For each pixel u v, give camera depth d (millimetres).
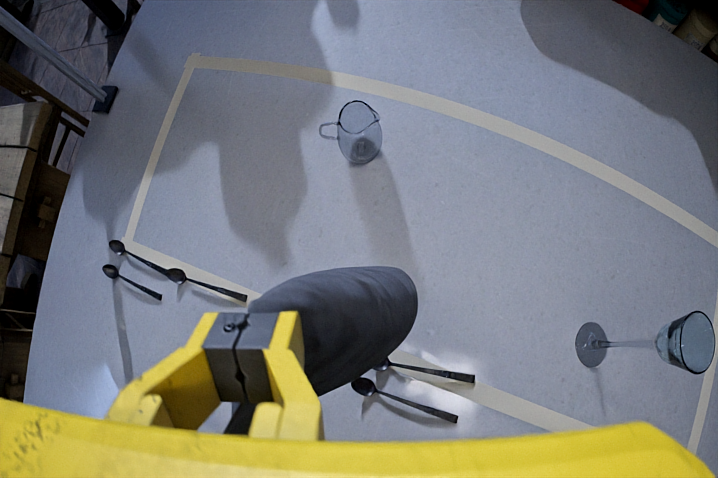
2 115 750
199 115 583
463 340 478
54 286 633
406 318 241
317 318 138
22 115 717
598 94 456
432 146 503
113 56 1647
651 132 435
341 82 536
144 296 578
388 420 490
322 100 540
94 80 1664
